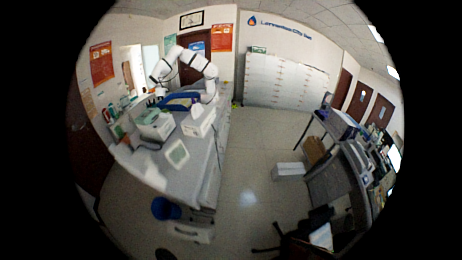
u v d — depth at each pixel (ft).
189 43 6.058
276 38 5.537
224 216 2.265
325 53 5.024
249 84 7.236
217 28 4.946
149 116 1.154
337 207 1.505
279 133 5.740
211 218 2.160
